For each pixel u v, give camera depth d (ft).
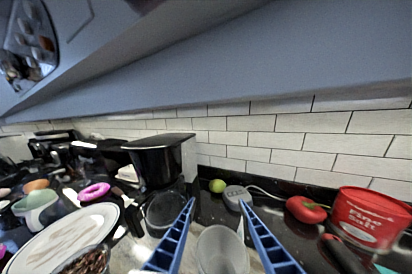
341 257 0.694
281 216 1.051
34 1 0.295
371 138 0.847
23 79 0.549
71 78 0.411
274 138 1.140
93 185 1.551
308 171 1.099
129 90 0.348
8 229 1.043
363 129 0.850
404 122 0.757
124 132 2.387
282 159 1.170
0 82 0.917
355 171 0.946
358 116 0.840
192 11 0.170
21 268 0.733
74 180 1.863
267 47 0.174
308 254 0.763
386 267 0.684
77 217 1.112
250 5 0.165
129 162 2.292
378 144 0.841
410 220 0.645
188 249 0.818
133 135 2.270
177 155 0.858
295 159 1.117
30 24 0.347
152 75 0.290
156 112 1.772
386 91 0.750
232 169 1.481
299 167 1.128
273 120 1.094
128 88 0.347
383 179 0.887
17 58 0.495
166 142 0.791
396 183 0.862
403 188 0.855
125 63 0.319
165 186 0.882
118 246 0.858
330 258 0.738
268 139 1.169
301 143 1.052
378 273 0.661
